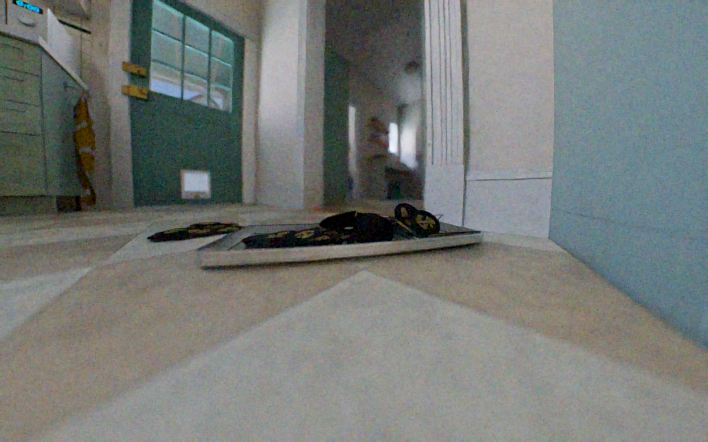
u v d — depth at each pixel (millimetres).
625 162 160
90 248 282
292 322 133
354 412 73
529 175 398
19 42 598
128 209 1068
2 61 575
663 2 117
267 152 1679
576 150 261
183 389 79
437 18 525
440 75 535
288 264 250
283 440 63
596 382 79
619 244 164
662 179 122
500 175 440
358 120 3393
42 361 85
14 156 614
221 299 158
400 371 93
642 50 138
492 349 104
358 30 2372
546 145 386
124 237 365
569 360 92
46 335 102
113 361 89
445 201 541
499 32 431
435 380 87
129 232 415
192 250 294
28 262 213
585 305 140
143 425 64
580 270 210
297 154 1214
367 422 69
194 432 63
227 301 155
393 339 117
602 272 186
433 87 555
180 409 70
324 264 253
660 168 124
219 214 844
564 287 172
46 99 681
